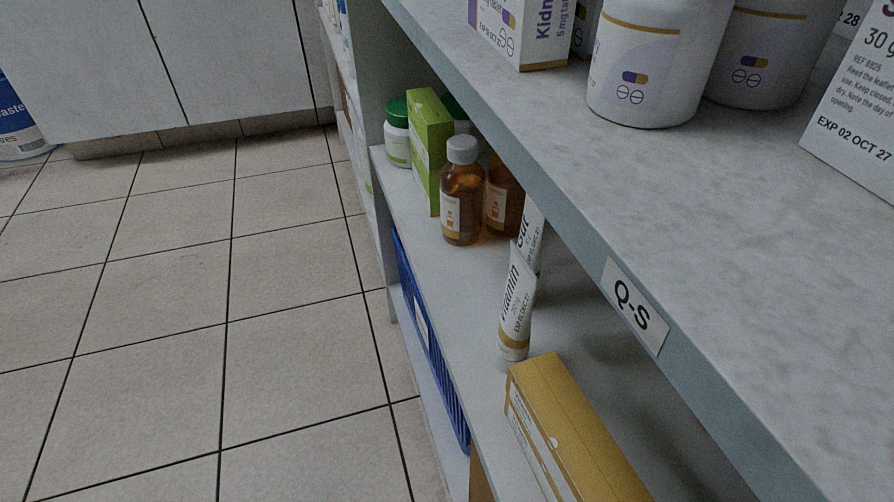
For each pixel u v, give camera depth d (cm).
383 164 70.0
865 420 9.4
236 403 89.1
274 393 90.5
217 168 151.4
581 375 42.7
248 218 131.6
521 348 39.9
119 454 82.1
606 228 14.0
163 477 79.0
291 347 98.5
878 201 14.7
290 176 147.2
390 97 70.1
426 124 52.0
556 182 15.9
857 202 14.7
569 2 21.3
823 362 10.4
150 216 132.9
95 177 148.5
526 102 20.4
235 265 117.4
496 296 50.0
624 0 16.4
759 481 9.8
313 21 140.2
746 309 11.6
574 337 45.8
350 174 147.6
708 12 15.6
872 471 8.6
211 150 160.0
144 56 133.3
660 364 12.3
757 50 18.0
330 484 77.8
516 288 36.8
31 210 135.9
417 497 76.1
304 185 143.4
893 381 10.0
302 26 140.2
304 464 80.3
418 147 58.7
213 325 103.5
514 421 37.7
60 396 90.9
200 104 145.7
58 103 134.5
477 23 27.0
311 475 78.9
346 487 77.4
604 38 17.7
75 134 140.8
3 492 77.6
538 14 21.3
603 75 18.2
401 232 58.1
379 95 69.5
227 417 87.0
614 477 29.3
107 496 76.9
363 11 61.7
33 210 135.9
